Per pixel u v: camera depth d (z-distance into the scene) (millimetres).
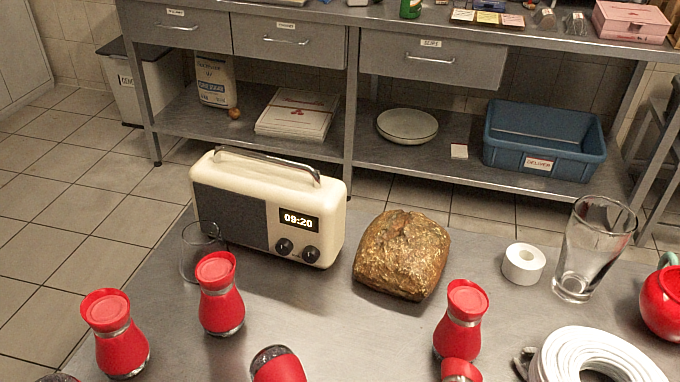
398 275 802
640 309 787
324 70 2817
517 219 2398
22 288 1989
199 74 2553
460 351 698
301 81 2893
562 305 830
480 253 919
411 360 741
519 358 749
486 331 785
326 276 865
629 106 2520
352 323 790
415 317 803
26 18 2992
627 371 678
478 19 1821
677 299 727
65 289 1991
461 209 2444
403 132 2503
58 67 3272
